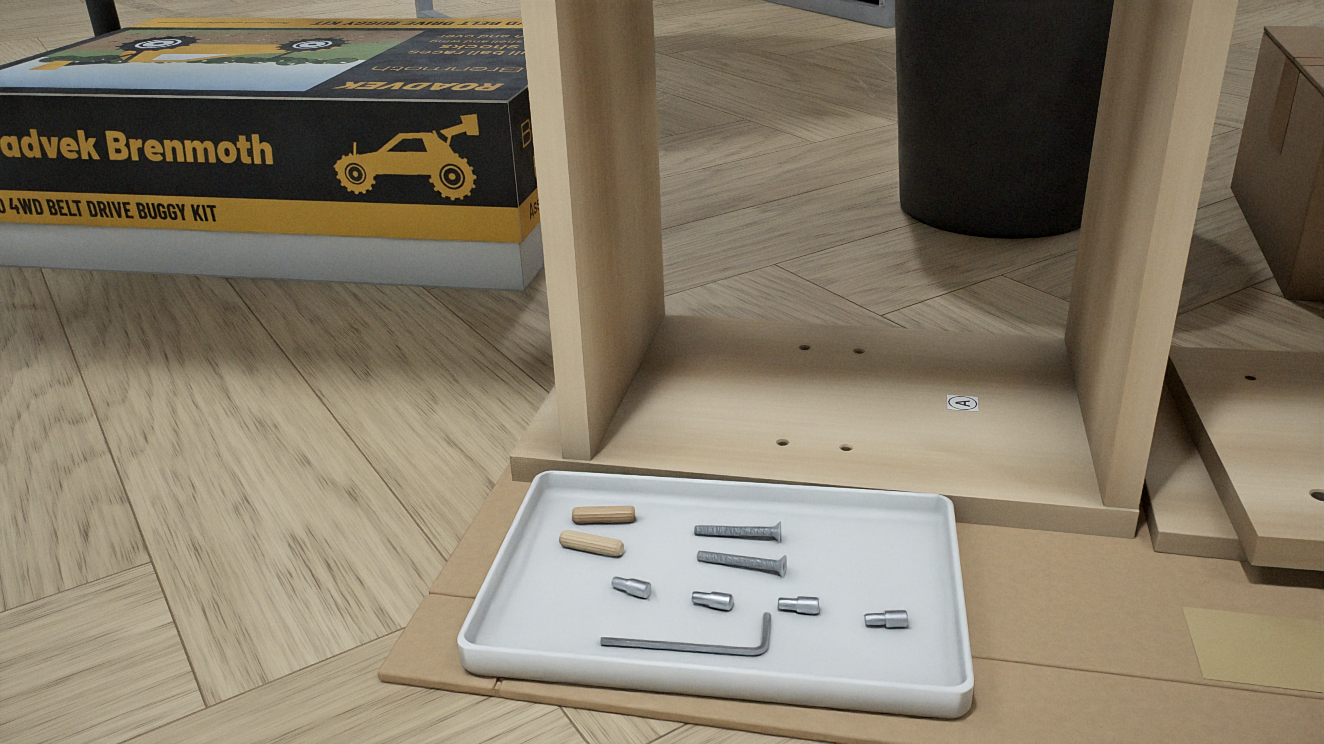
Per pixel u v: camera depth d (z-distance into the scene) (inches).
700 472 21.33
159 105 31.08
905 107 34.42
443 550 20.79
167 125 31.32
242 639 18.77
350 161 30.69
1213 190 37.09
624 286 23.56
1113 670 17.04
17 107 32.03
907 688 16.02
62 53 36.91
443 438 24.46
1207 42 16.08
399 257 31.93
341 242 32.08
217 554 20.95
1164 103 17.22
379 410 25.71
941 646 17.41
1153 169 17.66
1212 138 42.34
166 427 25.37
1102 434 20.38
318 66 33.65
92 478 23.53
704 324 27.29
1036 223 33.54
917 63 33.05
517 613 18.49
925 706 16.11
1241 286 30.10
